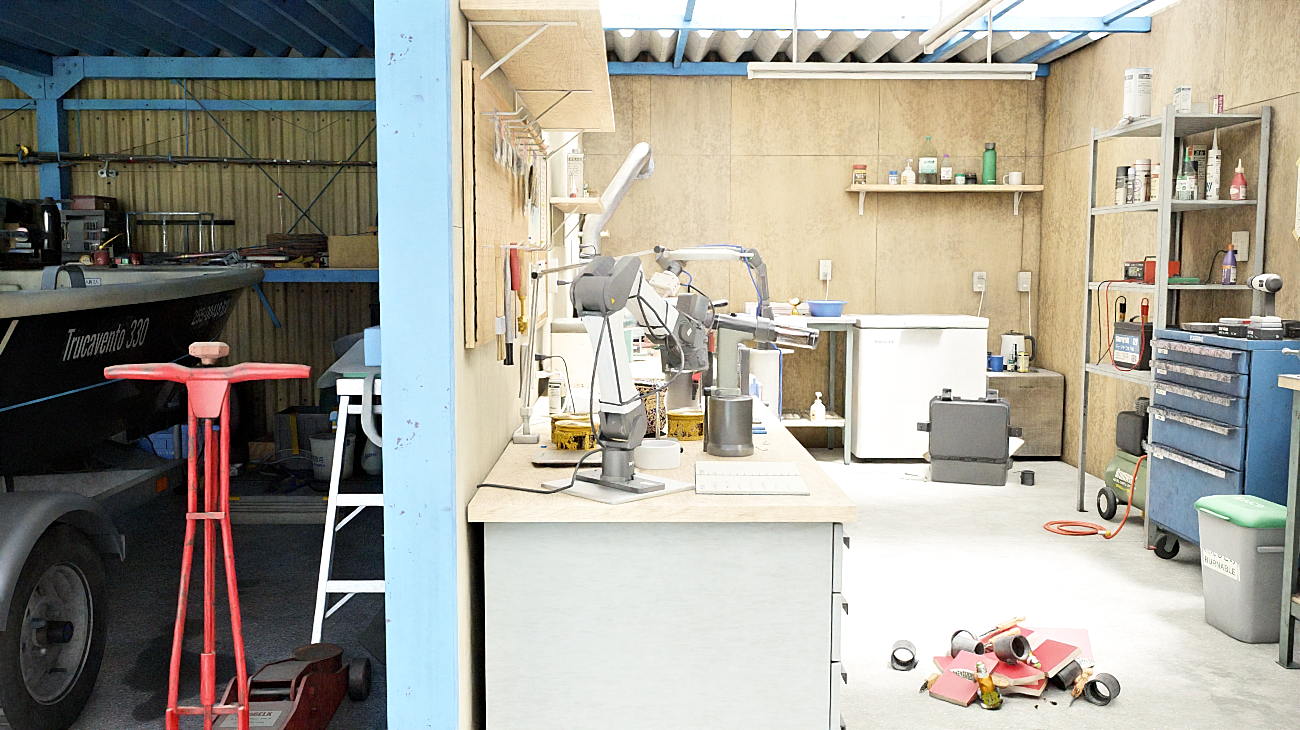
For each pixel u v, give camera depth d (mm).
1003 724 2803
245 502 4953
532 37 1982
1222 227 4731
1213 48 4807
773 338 2447
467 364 1996
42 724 2590
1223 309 4722
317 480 5874
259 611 3687
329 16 5454
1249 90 4526
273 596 3851
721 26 5354
